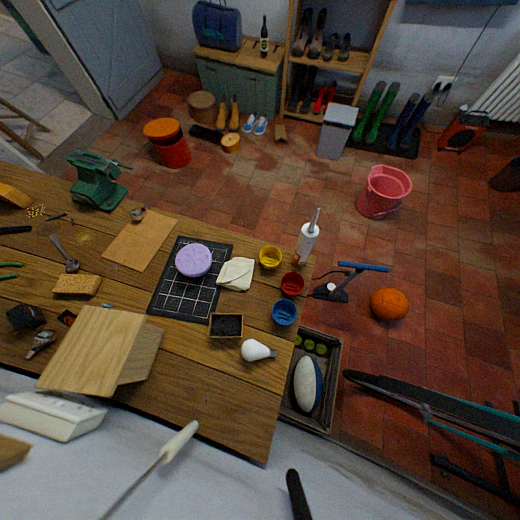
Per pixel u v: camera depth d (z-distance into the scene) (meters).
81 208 0.904
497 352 1.528
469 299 1.672
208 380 0.652
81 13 1.939
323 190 2.100
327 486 0.660
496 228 1.932
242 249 0.836
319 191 2.094
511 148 2.320
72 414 0.449
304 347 1.501
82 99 2.576
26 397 0.467
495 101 2.133
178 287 0.766
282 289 0.745
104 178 0.877
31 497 0.321
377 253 1.821
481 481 1.247
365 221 1.954
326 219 1.959
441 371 1.469
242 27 2.305
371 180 1.901
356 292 1.678
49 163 2.174
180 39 2.580
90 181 0.860
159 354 0.680
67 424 0.440
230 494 0.450
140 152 2.271
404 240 1.876
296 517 0.384
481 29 1.913
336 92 2.491
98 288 0.766
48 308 0.738
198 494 0.415
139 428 0.572
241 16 2.244
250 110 2.499
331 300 1.639
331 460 0.893
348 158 2.280
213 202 2.024
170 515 0.353
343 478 0.773
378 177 1.893
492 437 1.102
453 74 2.141
